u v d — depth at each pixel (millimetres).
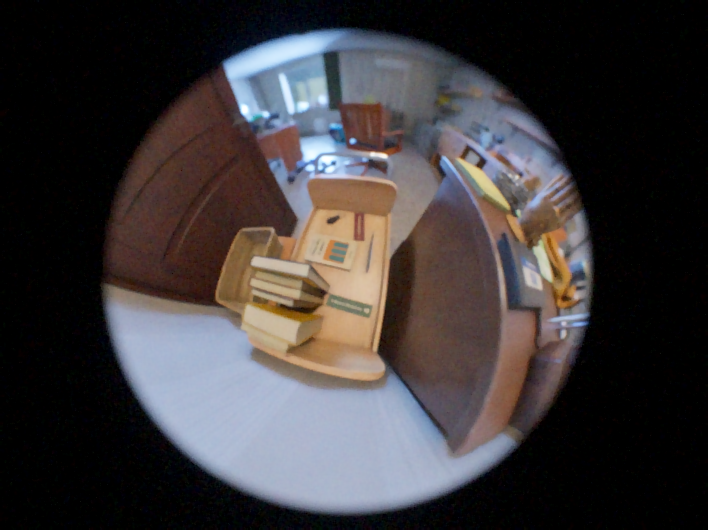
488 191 85
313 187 402
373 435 71
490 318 66
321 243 444
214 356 126
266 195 678
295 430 65
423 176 1454
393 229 1123
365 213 502
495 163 336
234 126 193
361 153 299
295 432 62
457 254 143
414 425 78
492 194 84
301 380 179
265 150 1105
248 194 530
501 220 82
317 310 389
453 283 145
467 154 671
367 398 153
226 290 384
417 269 280
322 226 488
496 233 76
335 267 425
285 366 212
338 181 365
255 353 215
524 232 63
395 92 990
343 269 421
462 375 77
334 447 51
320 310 389
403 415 103
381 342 446
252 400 86
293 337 191
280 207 880
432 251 218
